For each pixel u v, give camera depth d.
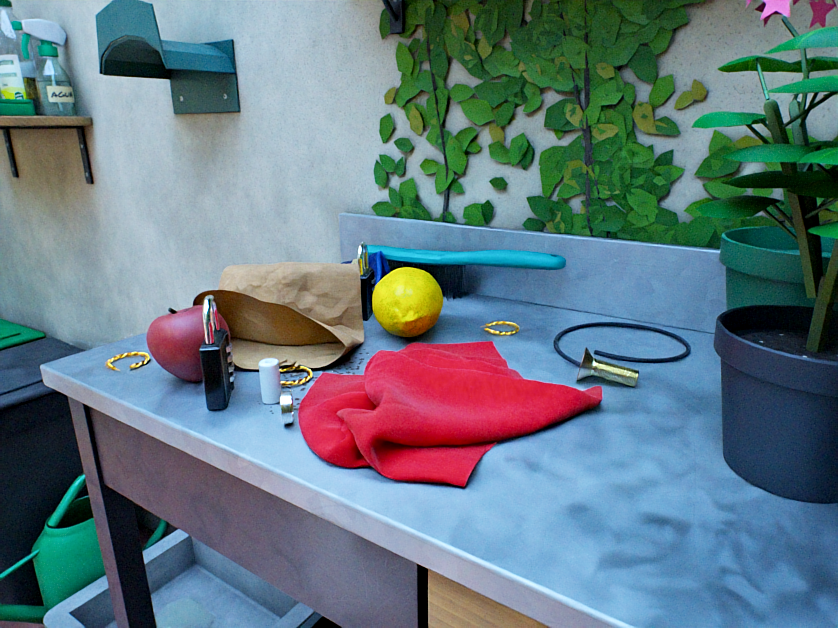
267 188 0.977
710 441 0.414
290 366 0.539
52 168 1.370
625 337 0.616
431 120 0.762
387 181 0.834
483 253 0.708
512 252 0.689
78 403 0.569
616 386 0.502
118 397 0.492
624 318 0.674
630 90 0.619
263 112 0.937
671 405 0.468
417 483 0.370
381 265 0.767
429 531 0.326
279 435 0.429
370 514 0.343
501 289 0.755
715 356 0.564
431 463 0.372
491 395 0.448
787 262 0.447
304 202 0.938
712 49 0.572
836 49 0.520
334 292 0.596
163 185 1.140
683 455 0.397
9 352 1.395
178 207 1.131
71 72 1.219
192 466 0.483
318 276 0.593
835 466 0.332
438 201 0.795
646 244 0.638
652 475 0.375
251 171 0.989
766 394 0.336
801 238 0.341
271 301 0.599
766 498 0.351
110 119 1.184
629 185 0.644
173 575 1.341
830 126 0.536
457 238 0.772
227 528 0.478
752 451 0.356
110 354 0.585
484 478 0.374
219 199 1.055
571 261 0.691
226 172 1.025
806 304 0.454
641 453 0.400
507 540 0.318
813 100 0.328
